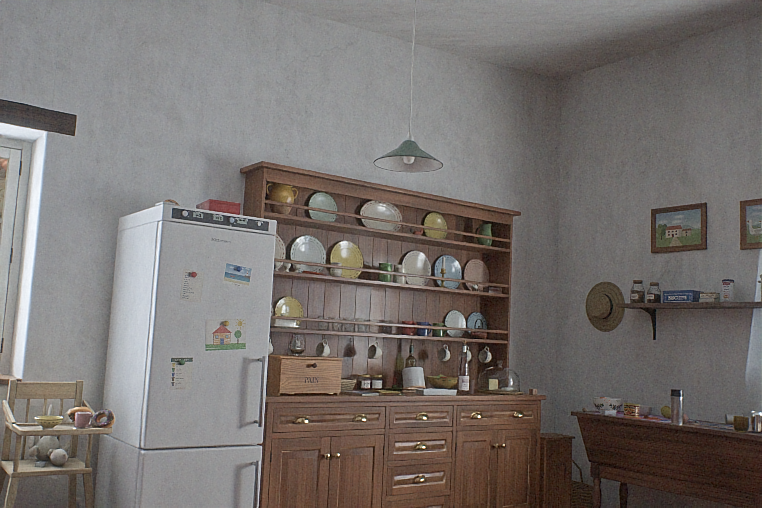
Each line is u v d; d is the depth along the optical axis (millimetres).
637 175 5660
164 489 3444
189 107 4387
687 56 5428
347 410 4270
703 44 5337
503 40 5367
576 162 6140
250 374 3734
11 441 3722
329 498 4162
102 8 4128
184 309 3557
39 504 3776
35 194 3961
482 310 5633
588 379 5818
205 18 4484
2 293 4011
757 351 4801
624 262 5670
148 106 4243
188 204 4343
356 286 4979
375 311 5055
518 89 6043
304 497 4072
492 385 5173
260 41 4692
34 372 3804
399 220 5195
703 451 4459
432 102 5495
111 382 3858
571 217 6121
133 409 3558
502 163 5879
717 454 4390
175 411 3499
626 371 5555
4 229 4038
